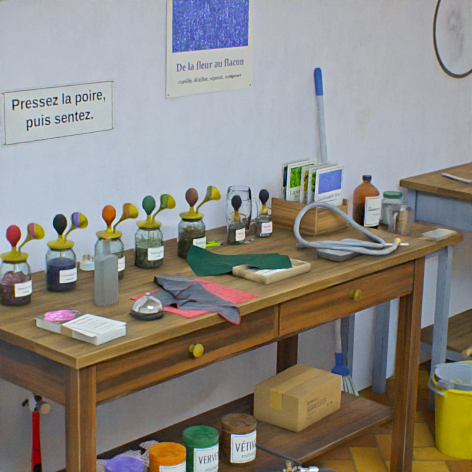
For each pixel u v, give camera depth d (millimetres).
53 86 3395
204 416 3943
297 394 3830
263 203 3842
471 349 4641
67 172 3496
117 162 3634
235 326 3219
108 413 3811
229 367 4211
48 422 3628
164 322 3027
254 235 3881
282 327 3371
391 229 4375
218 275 3437
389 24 4521
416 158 4828
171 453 3363
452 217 4629
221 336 3184
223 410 3995
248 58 3971
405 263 3775
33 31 3309
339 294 3544
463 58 4944
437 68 4816
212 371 4147
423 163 4873
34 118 3367
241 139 4029
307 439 3783
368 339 4822
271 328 3335
